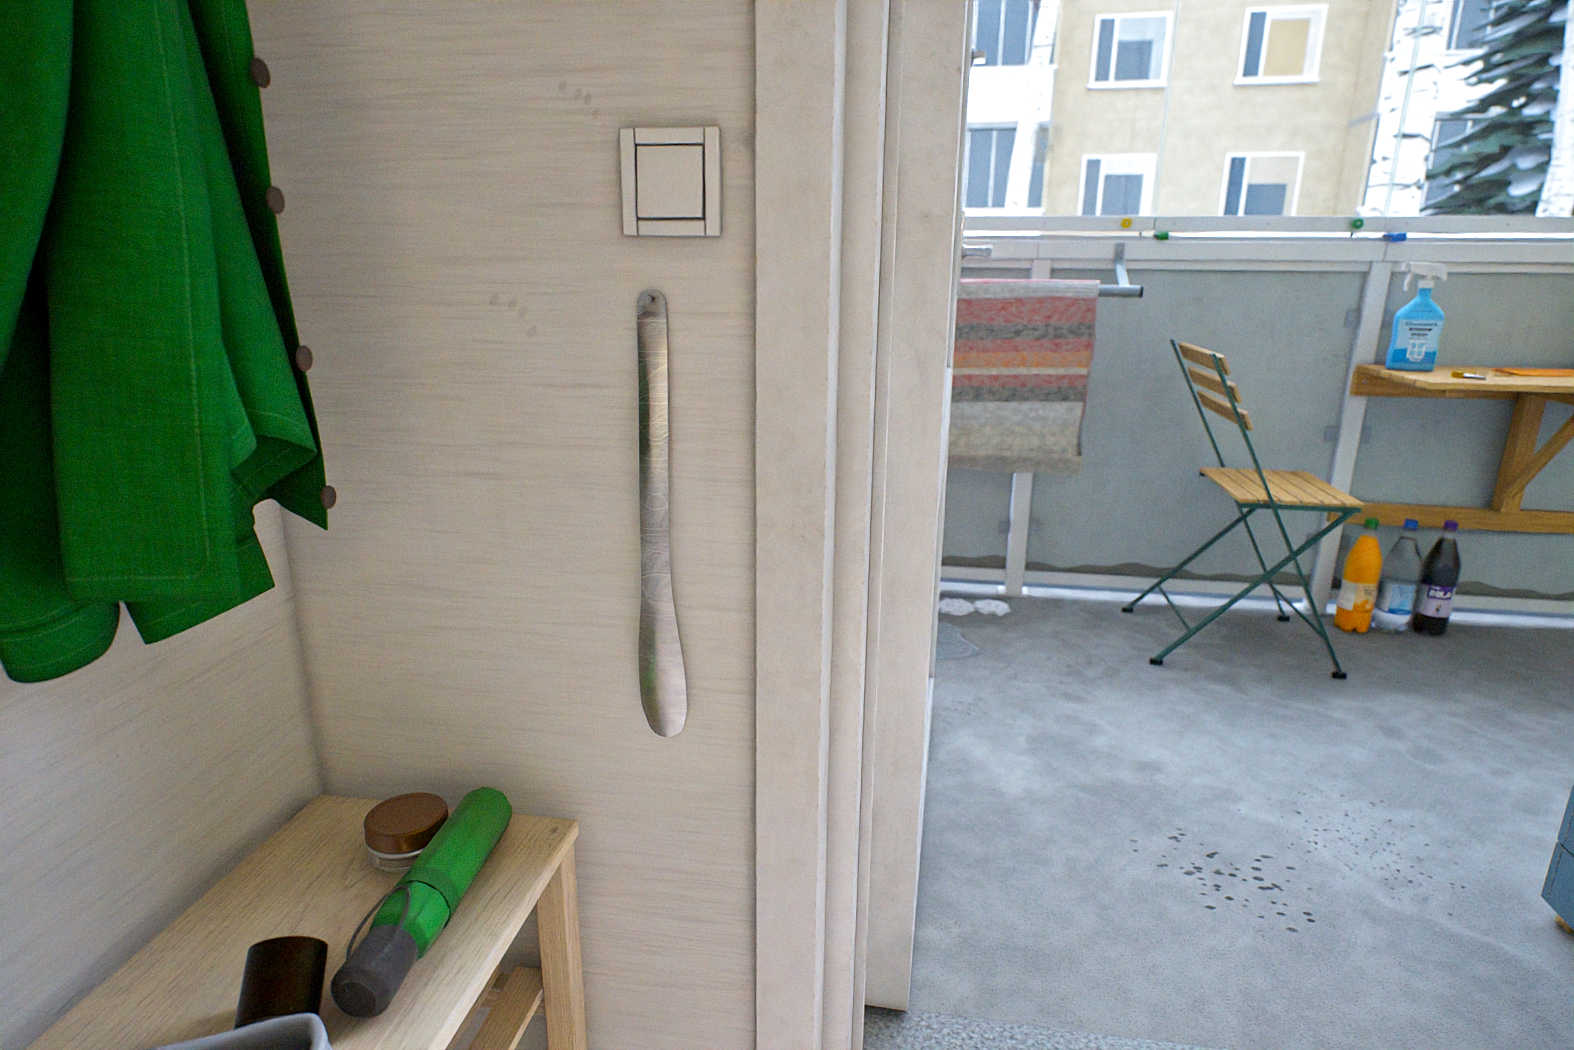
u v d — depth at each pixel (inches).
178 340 21.19
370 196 31.05
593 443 32.31
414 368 32.56
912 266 38.92
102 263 20.54
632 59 28.55
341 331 32.59
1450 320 97.97
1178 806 69.58
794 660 32.96
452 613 35.14
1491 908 58.81
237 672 33.25
